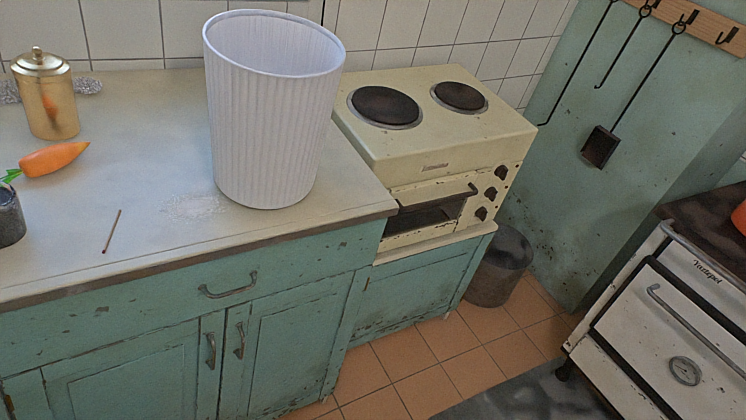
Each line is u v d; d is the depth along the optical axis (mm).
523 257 2084
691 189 1814
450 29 1654
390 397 1705
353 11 1436
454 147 1286
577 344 1739
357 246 1134
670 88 1659
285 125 839
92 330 906
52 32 1131
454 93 1463
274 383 1361
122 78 1214
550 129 2052
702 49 1572
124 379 1041
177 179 999
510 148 1413
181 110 1169
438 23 1614
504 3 1698
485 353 1911
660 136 1707
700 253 1292
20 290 769
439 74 1559
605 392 1684
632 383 1604
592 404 1852
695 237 1343
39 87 939
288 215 984
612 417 1832
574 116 1953
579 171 1975
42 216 874
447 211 1569
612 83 1810
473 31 1710
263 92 793
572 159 1991
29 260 808
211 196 981
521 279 2236
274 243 953
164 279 908
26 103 965
